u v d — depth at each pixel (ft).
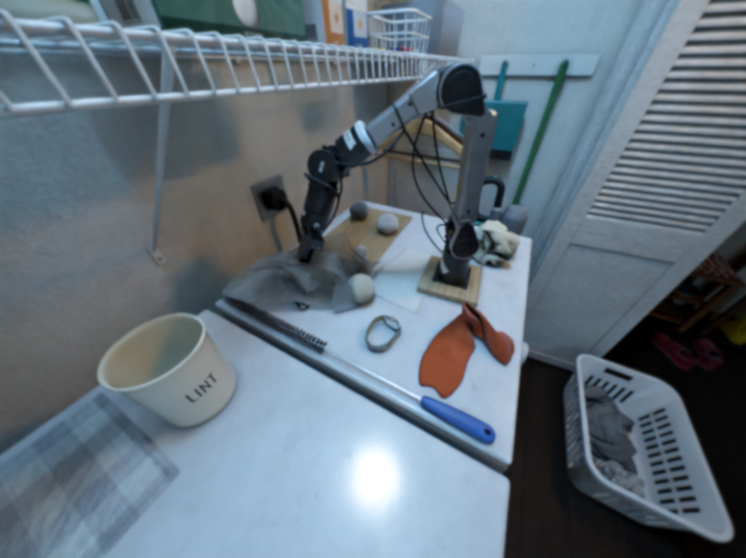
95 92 1.358
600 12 2.619
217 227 2.173
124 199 1.588
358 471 1.137
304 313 1.871
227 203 2.190
